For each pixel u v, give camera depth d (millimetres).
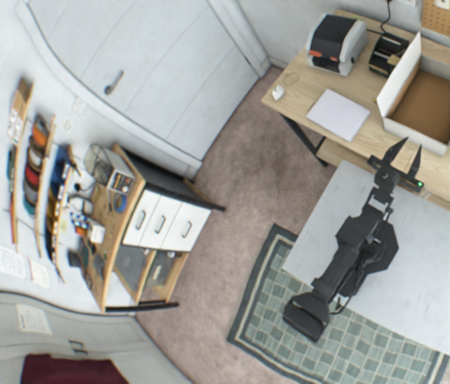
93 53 684
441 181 855
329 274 552
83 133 767
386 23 1115
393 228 901
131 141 1135
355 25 909
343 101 938
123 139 1071
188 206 1322
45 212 453
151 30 994
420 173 864
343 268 563
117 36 798
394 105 883
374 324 1437
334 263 566
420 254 878
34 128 296
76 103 665
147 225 1037
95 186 907
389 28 1086
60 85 510
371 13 1097
